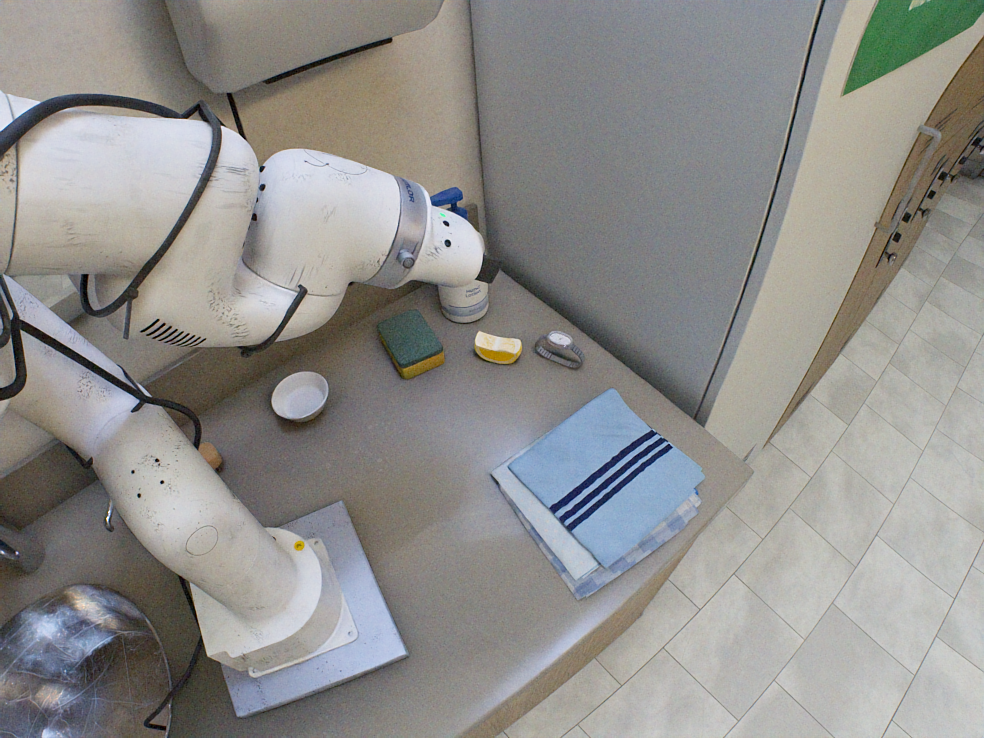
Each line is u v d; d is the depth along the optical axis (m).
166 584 0.562
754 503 1.487
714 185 0.488
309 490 0.643
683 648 1.239
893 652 1.123
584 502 0.591
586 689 1.200
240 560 0.375
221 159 0.236
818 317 0.871
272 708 0.467
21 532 0.554
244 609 0.418
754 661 1.182
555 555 0.565
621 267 0.673
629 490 0.596
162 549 0.316
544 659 0.497
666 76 0.459
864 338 1.873
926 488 1.420
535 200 0.745
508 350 0.728
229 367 0.719
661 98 0.480
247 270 0.324
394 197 0.333
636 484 0.600
